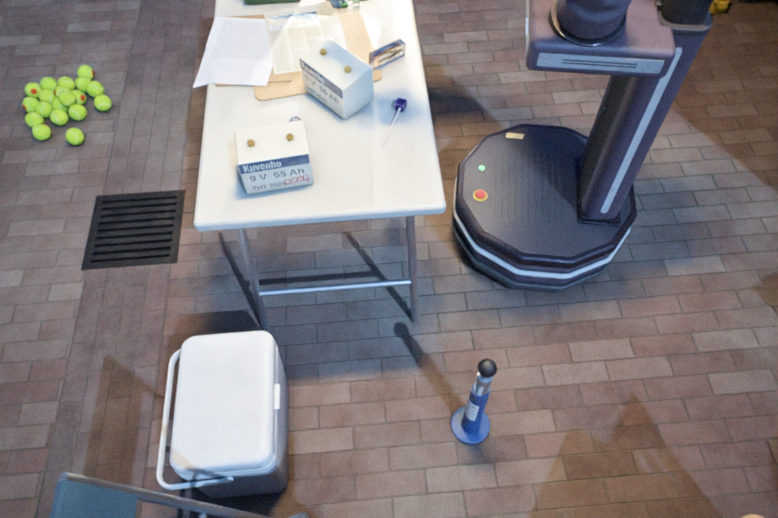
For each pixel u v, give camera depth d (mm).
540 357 2072
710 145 2564
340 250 2308
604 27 1347
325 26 1858
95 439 1941
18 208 2428
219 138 1630
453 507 1824
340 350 2093
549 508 1820
